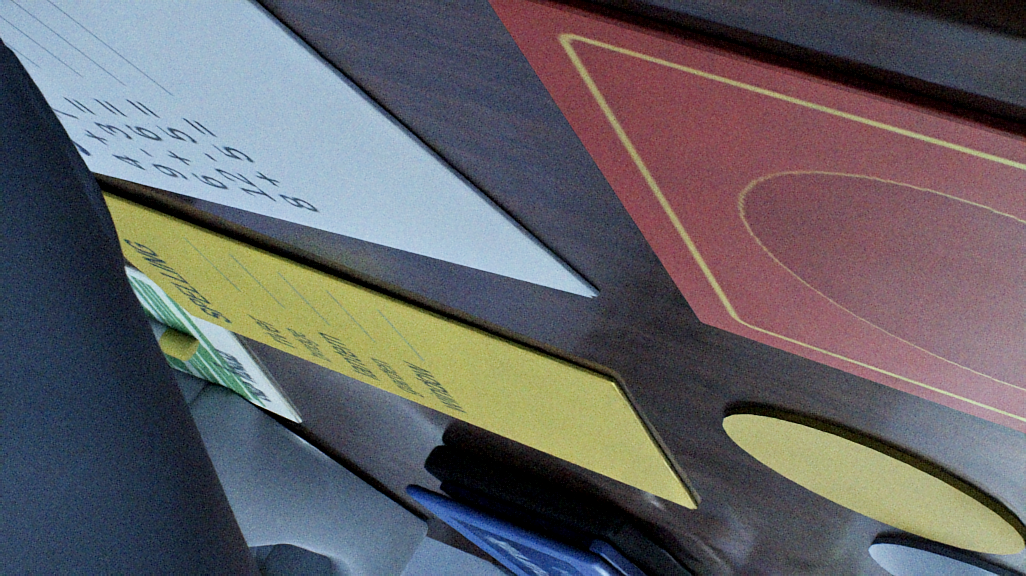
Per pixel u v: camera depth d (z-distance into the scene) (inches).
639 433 19.34
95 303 3.39
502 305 17.34
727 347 15.46
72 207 3.60
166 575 3.06
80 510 3.04
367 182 15.31
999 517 16.32
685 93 10.84
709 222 12.64
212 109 15.32
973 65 9.25
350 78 13.41
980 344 12.54
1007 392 13.18
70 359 3.24
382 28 12.24
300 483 30.04
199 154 16.77
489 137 13.28
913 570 19.65
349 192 15.81
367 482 31.43
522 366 18.82
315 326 21.26
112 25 14.41
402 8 11.78
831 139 10.55
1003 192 10.21
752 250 12.78
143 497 3.13
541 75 11.54
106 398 3.23
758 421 16.87
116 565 3.01
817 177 11.14
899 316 12.72
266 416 29.04
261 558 33.04
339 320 20.44
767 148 11.06
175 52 14.35
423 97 13.11
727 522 21.92
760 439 17.43
